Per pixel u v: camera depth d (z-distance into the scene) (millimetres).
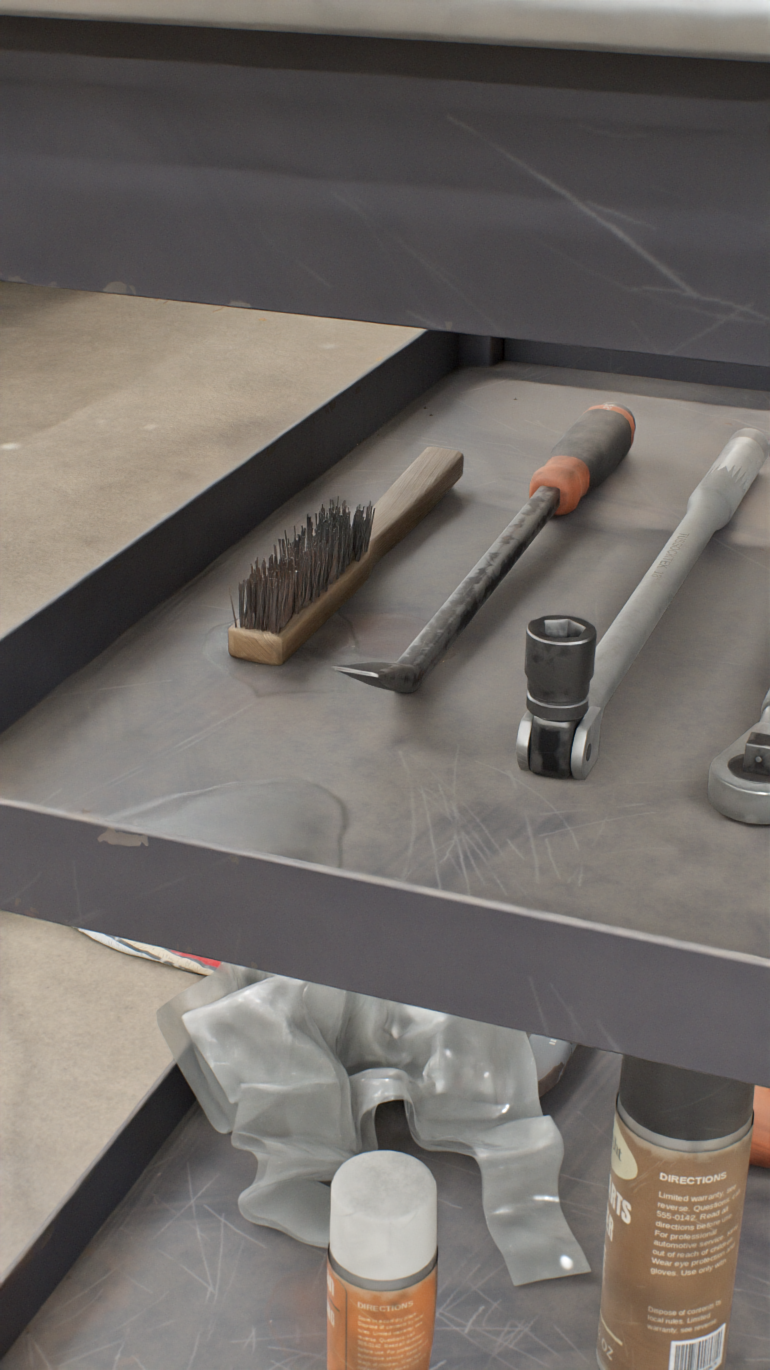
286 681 932
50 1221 1012
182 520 1021
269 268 634
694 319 590
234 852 700
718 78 558
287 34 600
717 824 811
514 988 678
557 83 576
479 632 987
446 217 605
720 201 572
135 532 2424
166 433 2782
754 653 968
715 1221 911
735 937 733
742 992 645
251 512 1106
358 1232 871
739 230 574
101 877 727
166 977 1540
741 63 554
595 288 597
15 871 741
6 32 634
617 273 593
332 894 691
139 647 965
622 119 573
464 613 975
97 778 841
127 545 970
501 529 1120
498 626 994
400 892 679
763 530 1124
